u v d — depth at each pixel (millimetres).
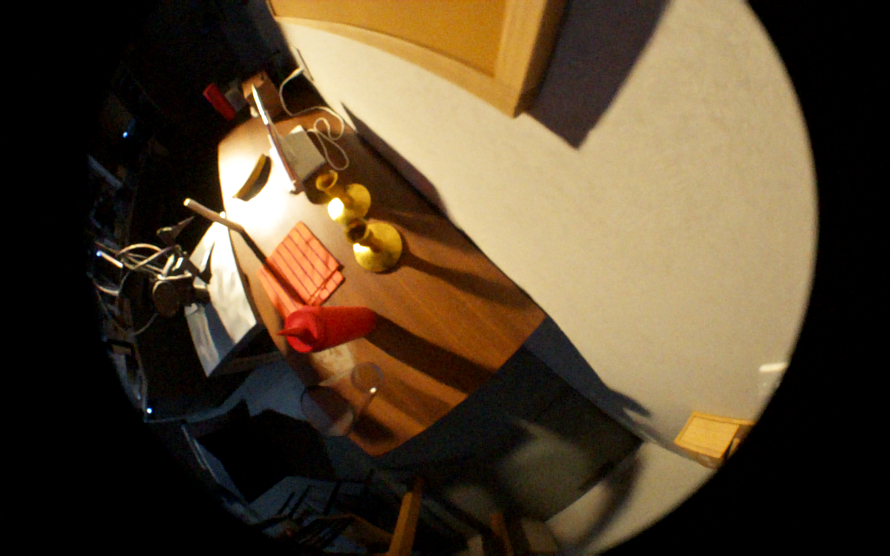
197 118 1506
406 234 382
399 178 424
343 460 685
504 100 90
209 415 547
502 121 125
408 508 380
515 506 513
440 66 102
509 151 142
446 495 601
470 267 361
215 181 1429
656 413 206
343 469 649
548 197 143
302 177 417
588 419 788
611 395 403
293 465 579
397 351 310
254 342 946
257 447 484
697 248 62
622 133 70
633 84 52
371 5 96
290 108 532
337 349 306
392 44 112
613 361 238
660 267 91
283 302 327
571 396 869
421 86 159
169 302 136
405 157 331
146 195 605
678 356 102
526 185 154
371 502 523
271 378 866
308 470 587
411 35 101
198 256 396
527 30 55
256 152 471
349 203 379
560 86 79
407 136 262
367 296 342
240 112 567
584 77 67
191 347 574
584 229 133
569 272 188
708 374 65
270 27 416
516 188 167
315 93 573
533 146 121
